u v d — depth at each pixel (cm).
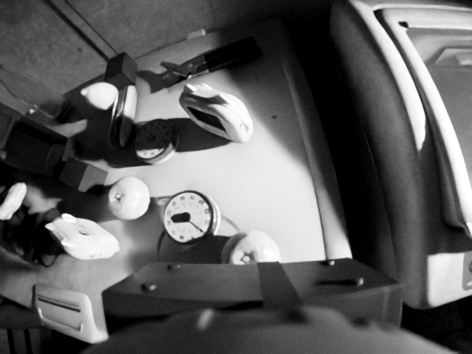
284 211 28.1
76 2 35.3
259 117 32.7
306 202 27.7
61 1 33.6
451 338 70.3
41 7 32.9
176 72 37.3
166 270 9.9
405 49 22.2
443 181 20.0
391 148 25.2
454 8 21.2
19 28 35.4
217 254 28.6
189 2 42.9
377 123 27.8
